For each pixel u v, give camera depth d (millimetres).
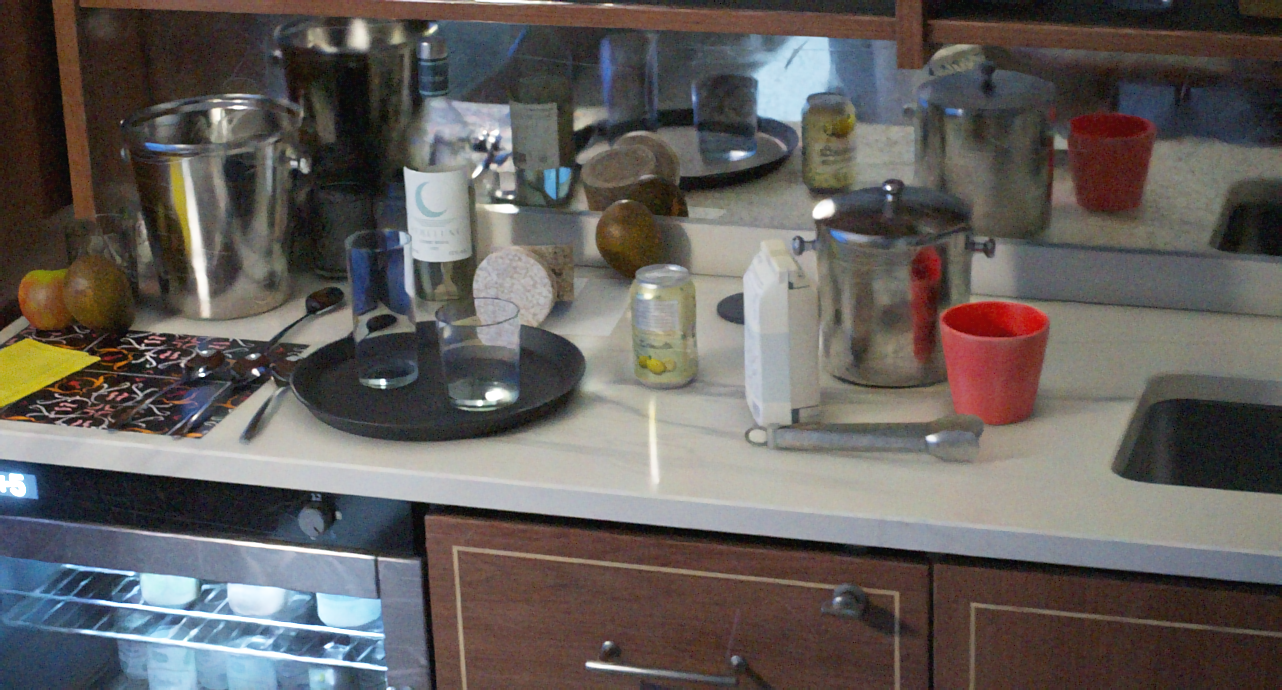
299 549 2858
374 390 2951
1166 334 3029
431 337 3076
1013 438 2781
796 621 2712
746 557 2704
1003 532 2591
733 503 2667
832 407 2873
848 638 2701
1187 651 2598
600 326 3114
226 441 2849
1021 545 2590
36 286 3136
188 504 2884
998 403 2799
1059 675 2646
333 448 2822
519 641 2815
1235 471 2949
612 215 3199
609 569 2754
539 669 2819
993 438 2783
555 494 2721
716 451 2780
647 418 2865
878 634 2689
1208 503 2620
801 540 3175
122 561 2930
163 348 3099
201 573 2904
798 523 2652
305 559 2859
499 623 2814
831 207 2920
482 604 2813
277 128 3240
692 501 2678
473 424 2815
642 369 2932
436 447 2815
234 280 3155
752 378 2829
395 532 2819
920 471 2715
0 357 3070
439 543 2803
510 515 2921
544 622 2798
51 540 2949
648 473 2736
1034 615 2633
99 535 2927
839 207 2913
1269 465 2935
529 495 2730
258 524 2866
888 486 2685
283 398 2952
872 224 2868
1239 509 2605
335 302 3203
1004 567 2633
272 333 3134
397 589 2837
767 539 3181
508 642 2819
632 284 2923
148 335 3139
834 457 2755
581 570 2764
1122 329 3047
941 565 2645
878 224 2866
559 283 3129
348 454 2807
